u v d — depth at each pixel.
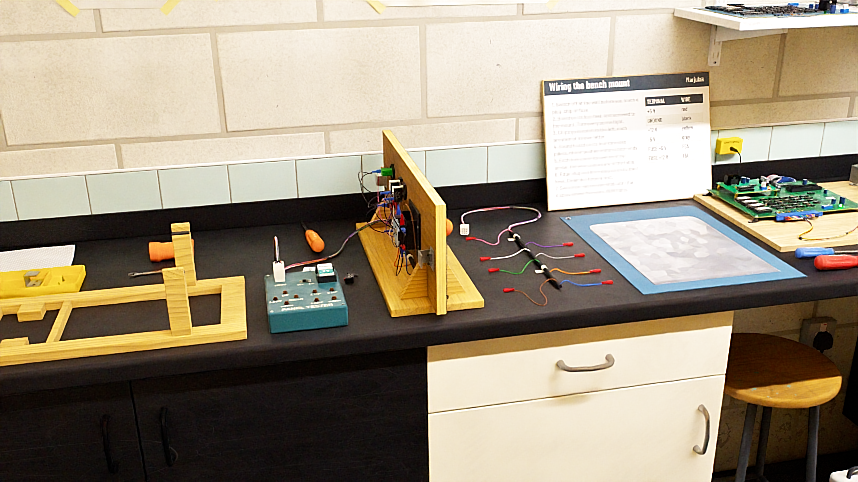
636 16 1.949
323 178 1.921
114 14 1.709
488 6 1.868
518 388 1.551
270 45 1.797
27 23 1.682
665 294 1.554
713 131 2.092
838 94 2.140
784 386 1.797
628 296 1.548
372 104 1.891
